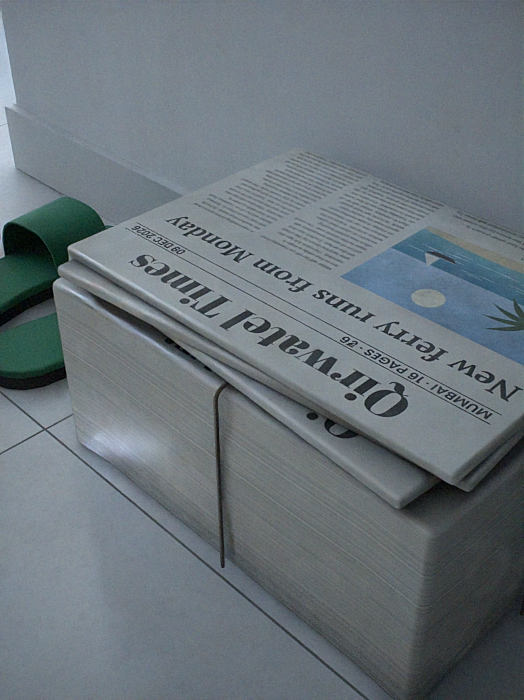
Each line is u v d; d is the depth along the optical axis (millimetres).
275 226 671
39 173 1160
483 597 565
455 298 592
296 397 533
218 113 876
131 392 660
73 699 581
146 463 692
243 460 585
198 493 649
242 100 844
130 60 942
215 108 876
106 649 610
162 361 612
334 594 574
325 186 722
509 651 607
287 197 708
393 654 552
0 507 714
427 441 482
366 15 701
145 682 590
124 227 671
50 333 864
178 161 955
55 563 669
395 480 485
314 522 555
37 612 634
